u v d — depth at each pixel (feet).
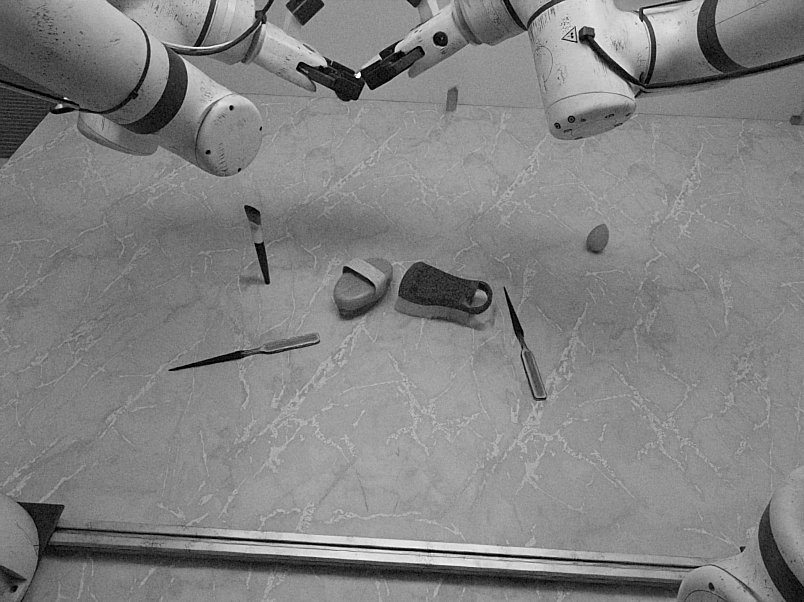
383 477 2.676
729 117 4.887
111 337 3.174
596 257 3.702
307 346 3.168
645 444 2.824
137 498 2.579
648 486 2.680
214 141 2.154
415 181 4.187
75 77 1.698
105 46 1.700
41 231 3.728
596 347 3.216
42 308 3.299
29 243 3.651
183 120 2.041
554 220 3.936
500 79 4.741
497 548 2.378
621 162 4.414
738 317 3.392
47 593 2.313
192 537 2.392
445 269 3.594
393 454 2.754
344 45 4.597
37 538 2.318
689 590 1.670
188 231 3.765
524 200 4.073
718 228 3.925
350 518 2.545
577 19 2.096
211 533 2.388
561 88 2.140
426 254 3.679
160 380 2.997
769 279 3.610
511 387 3.025
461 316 3.274
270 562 2.403
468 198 4.071
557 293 3.483
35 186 4.034
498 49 4.558
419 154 4.415
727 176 4.329
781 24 1.751
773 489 2.687
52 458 2.695
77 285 3.424
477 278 3.549
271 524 2.518
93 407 2.880
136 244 3.671
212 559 2.415
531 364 3.103
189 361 3.081
